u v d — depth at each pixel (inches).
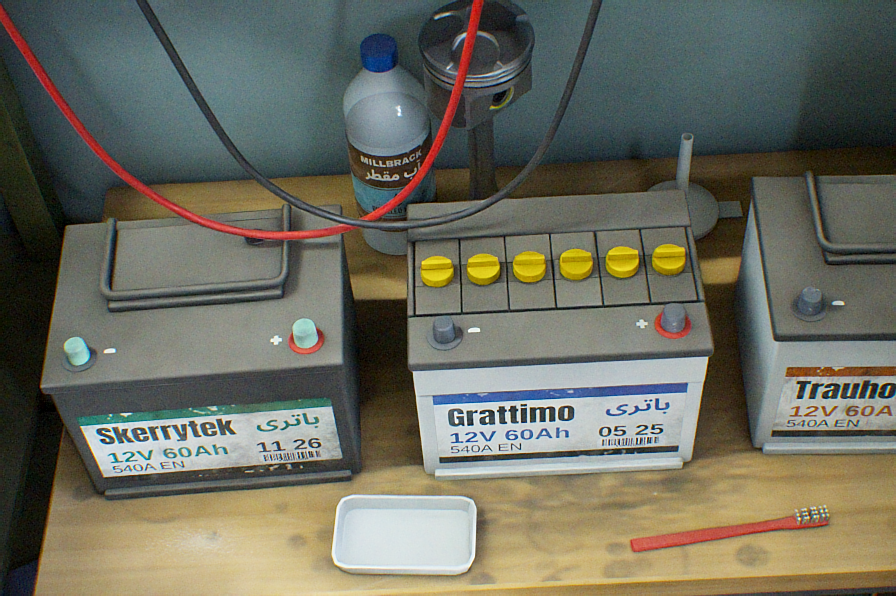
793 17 51.65
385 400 49.73
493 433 45.61
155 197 42.91
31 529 64.70
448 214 44.36
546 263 44.61
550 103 54.71
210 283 43.93
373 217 44.28
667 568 44.96
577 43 52.33
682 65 53.35
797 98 54.88
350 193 56.38
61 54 52.02
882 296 43.11
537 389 43.75
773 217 45.43
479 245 45.24
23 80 52.97
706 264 53.10
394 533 46.11
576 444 46.28
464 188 56.26
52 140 55.49
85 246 46.02
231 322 43.65
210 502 47.34
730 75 53.83
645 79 53.86
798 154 56.62
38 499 65.73
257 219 46.03
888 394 44.91
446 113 41.01
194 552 46.14
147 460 46.13
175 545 46.34
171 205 43.28
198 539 46.44
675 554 45.26
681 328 42.45
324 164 57.01
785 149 57.11
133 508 47.33
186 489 47.31
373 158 49.85
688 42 52.45
